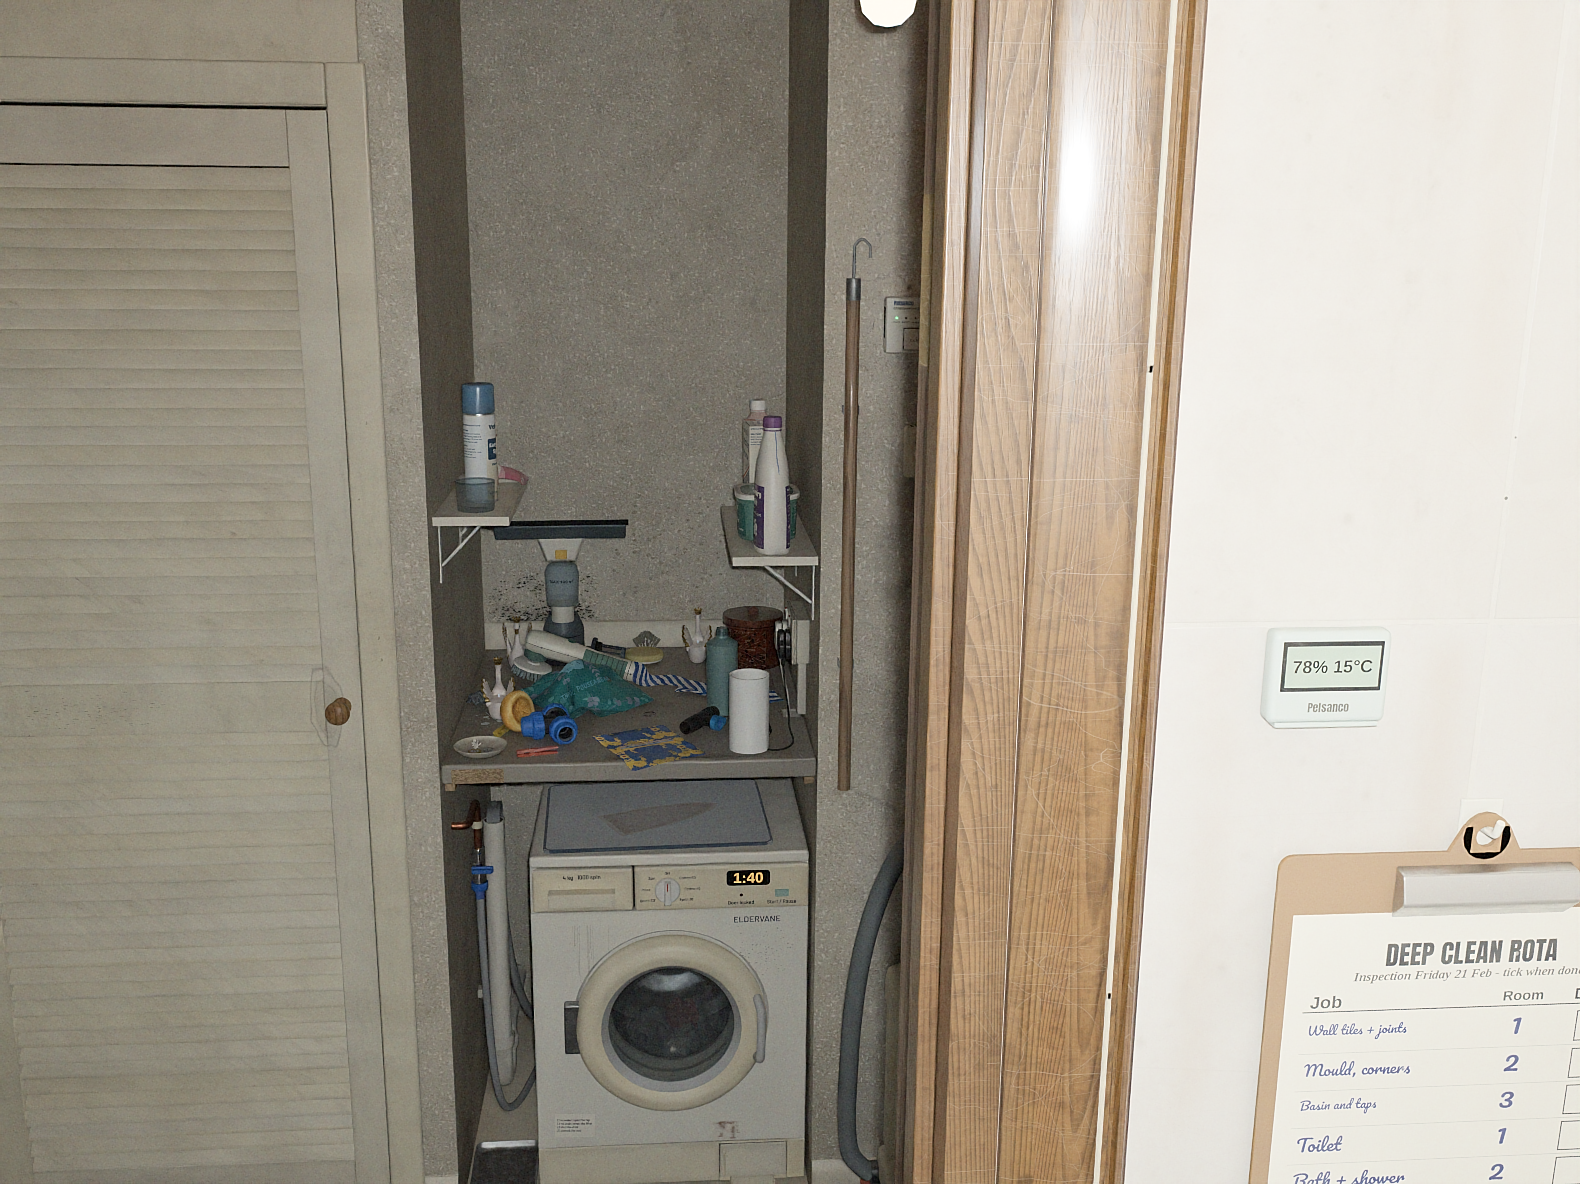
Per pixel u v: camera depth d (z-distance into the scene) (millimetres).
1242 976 855
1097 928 821
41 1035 2725
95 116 2358
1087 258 739
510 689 2888
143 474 2502
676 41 3119
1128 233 734
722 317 3260
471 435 2708
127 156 2376
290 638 2586
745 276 3244
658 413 3297
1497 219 765
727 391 3299
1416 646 816
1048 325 748
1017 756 809
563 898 2774
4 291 2426
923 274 916
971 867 825
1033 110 733
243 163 2393
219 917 2702
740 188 3200
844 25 2427
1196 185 748
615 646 3234
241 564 2554
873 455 2597
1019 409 767
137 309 2453
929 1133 899
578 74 3118
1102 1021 835
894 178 2490
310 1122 2805
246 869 2682
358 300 2439
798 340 3001
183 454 2502
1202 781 825
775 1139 2968
